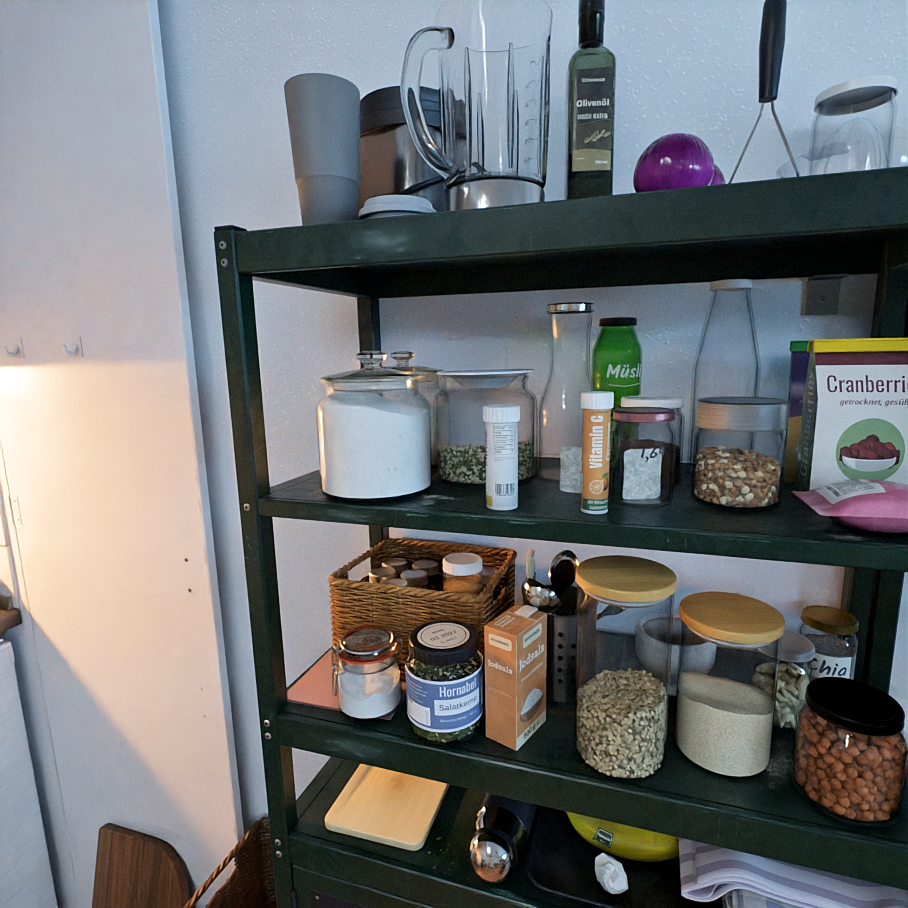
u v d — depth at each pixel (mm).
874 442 598
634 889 699
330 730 732
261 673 749
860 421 598
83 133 1042
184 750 1257
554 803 648
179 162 1073
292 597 1177
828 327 796
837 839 557
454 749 686
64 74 1032
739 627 609
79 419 1175
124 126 1012
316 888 792
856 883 610
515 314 929
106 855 1352
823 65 745
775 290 808
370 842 777
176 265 1033
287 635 1200
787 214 476
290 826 798
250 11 976
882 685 821
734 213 488
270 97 993
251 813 1330
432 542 1004
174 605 1187
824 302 789
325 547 1129
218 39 1003
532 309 919
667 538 555
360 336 978
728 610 649
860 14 724
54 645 1330
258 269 642
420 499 685
